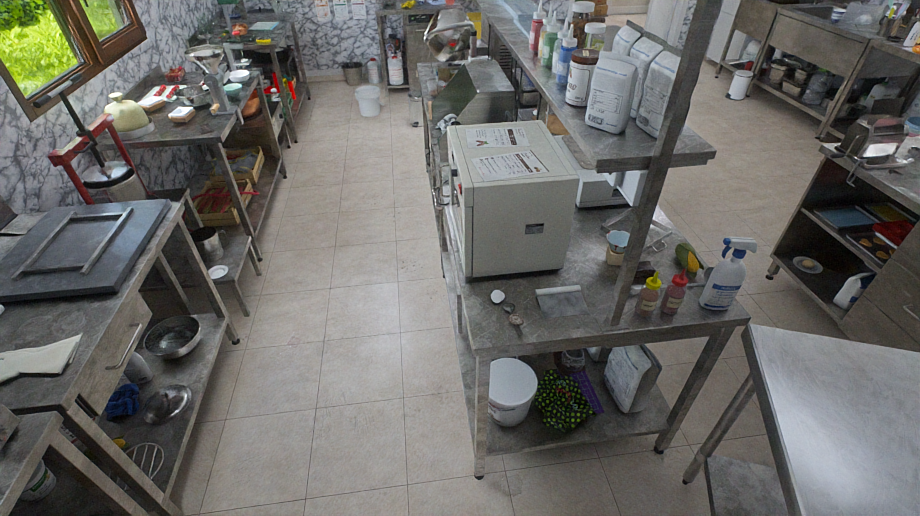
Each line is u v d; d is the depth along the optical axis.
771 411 1.205
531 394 1.795
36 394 1.257
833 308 2.446
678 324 1.426
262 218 3.145
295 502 1.891
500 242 1.498
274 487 1.938
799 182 3.767
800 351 1.342
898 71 4.009
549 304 1.488
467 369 2.122
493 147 1.540
